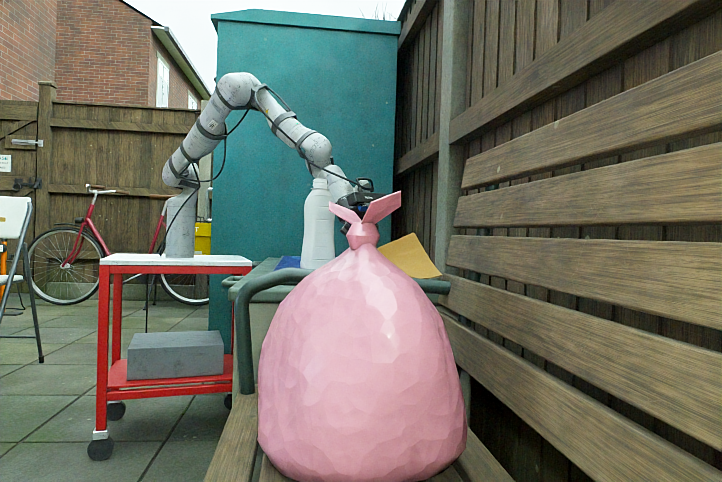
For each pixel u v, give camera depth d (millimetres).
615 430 393
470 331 744
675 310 357
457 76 1448
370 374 493
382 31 2121
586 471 417
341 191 1234
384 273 546
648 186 413
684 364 339
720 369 311
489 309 686
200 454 1494
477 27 1368
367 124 2132
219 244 2061
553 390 491
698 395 323
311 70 2097
